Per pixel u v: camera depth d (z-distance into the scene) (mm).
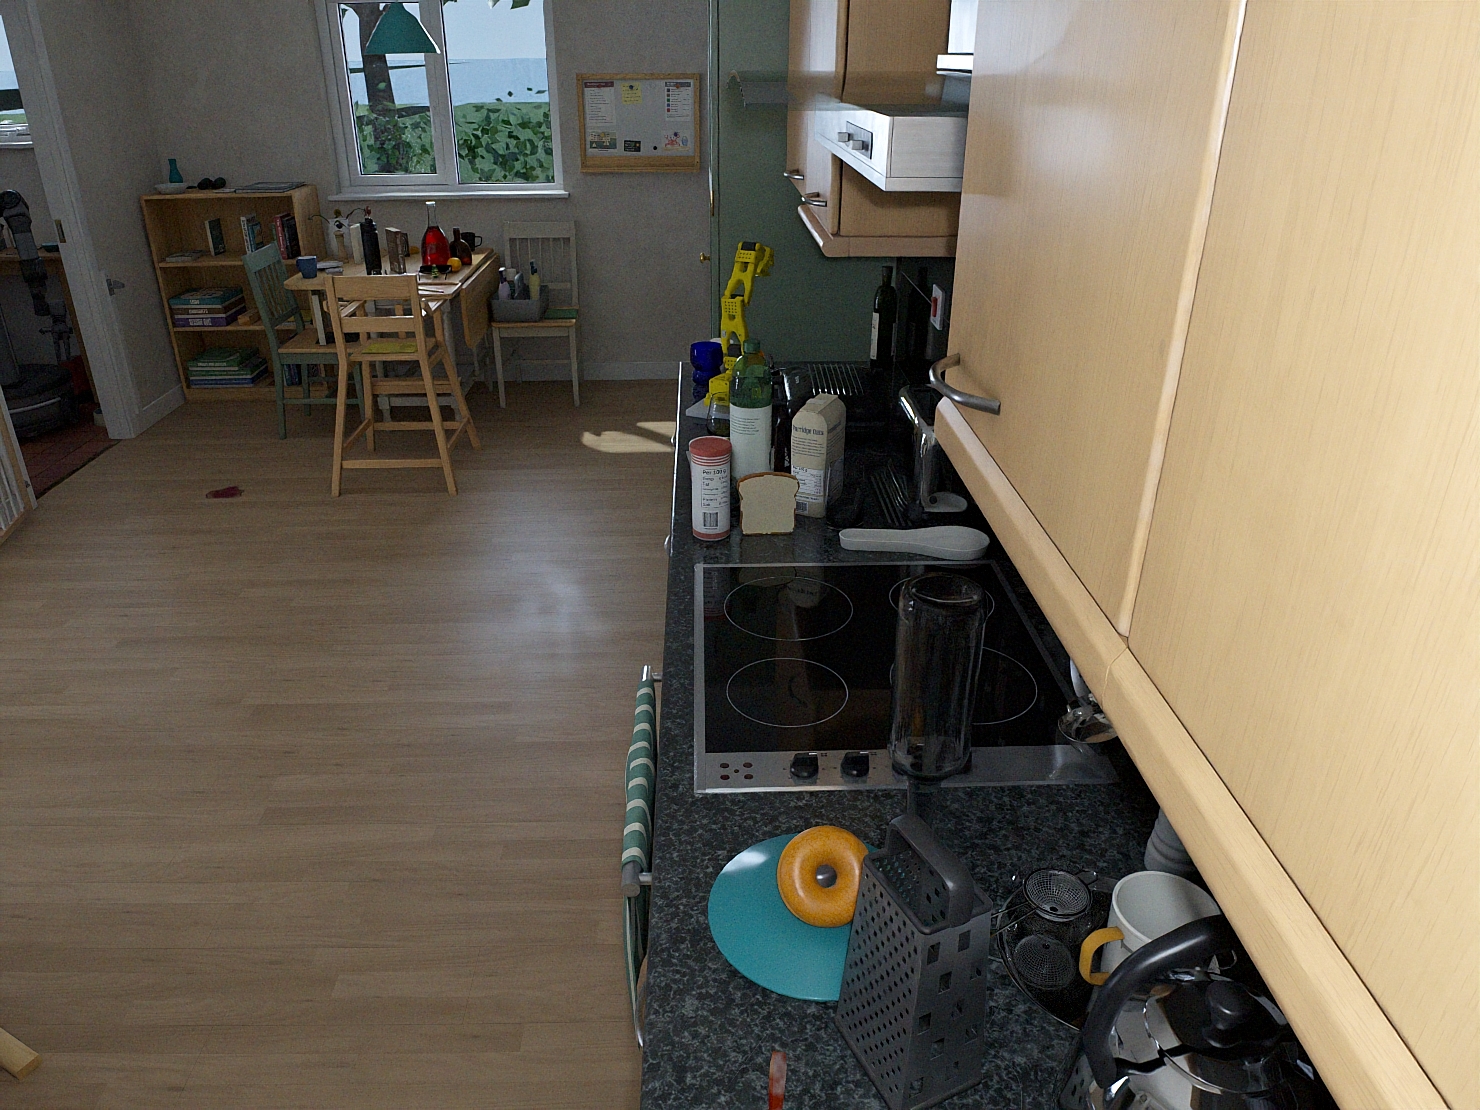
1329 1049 352
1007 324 742
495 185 5366
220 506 4167
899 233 1763
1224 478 434
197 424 5090
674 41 5013
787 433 2201
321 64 5061
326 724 2816
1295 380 379
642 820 1394
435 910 2205
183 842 2386
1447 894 300
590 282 5524
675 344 5691
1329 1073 352
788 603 1581
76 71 4438
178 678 3018
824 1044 880
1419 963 312
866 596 1601
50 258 5044
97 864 2314
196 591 3508
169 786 2570
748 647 1465
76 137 4448
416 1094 1806
